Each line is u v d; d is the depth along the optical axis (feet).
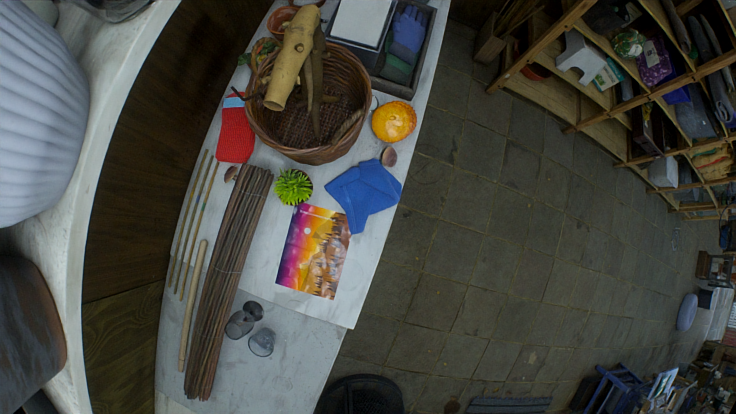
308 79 1.740
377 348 5.239
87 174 0.427
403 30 2.323
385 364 5.200
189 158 2.312
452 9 5.568
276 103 1.309
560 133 5.678
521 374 5.101
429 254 5.424
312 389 2.253
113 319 1.559
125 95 0.476
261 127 1.931
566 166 5.596
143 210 1.824
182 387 2.227
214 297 2.066
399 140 2.434
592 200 5.518
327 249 2.366
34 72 0.216
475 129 5.668
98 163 0.455
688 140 2.529
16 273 0.285
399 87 2.307
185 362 2.263
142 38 0.452
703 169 2.603
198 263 2.274
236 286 2.183
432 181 5.560
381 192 2.392
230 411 2.208
